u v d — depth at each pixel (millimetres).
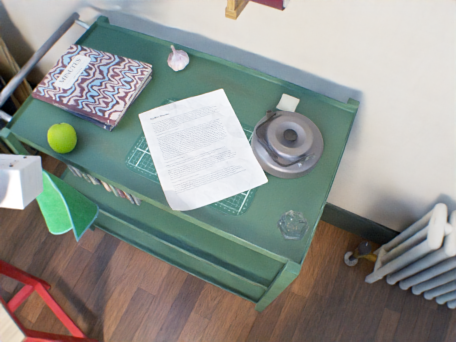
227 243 1095
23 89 1447
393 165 1122
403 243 1235
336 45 840
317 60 908
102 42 990
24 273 1274
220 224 758
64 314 1318
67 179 1180
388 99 906
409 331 1424
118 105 845
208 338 1421
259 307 1251
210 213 768
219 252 1082
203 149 831
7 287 1480
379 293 1503
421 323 1438
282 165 762
